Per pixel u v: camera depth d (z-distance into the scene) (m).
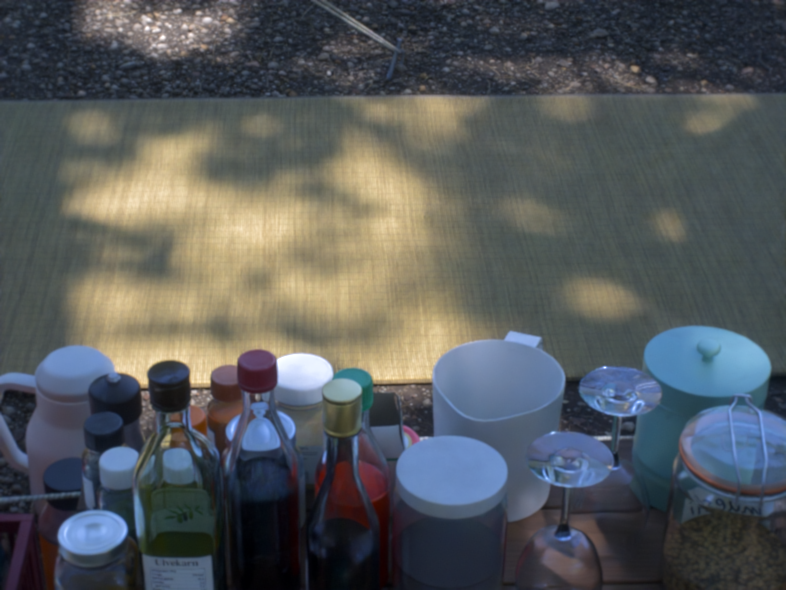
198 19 3.516
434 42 3.429
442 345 2.394
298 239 2.663
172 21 3.516
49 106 3.100
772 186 2.850
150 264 2.588
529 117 3.083
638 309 2.489
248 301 2.494
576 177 2.868
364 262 2.599
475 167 2.898
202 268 2.579
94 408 1.394
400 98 3.147
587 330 2.435
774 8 3.630
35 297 2.497
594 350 2.388
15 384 1.969
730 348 1.398
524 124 3.056
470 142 2.986
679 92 3.220
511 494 1.379
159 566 1.202
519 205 2.773
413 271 2.576
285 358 1.420
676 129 3.046
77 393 1.921
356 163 2.906
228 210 2.747
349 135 3.005
